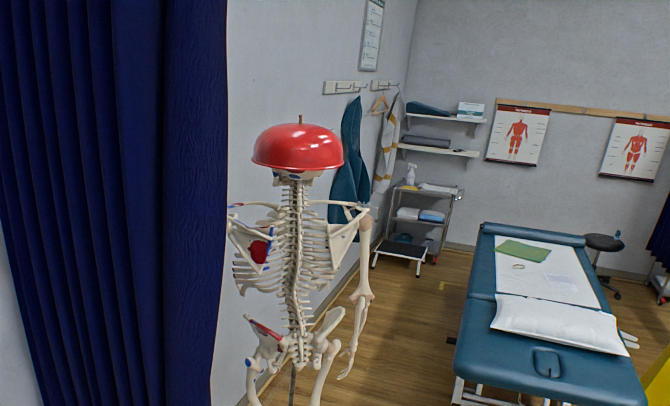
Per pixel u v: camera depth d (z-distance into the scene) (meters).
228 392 2.015
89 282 0.773
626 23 3.381
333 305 3.292
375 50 2.939
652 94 3.483
